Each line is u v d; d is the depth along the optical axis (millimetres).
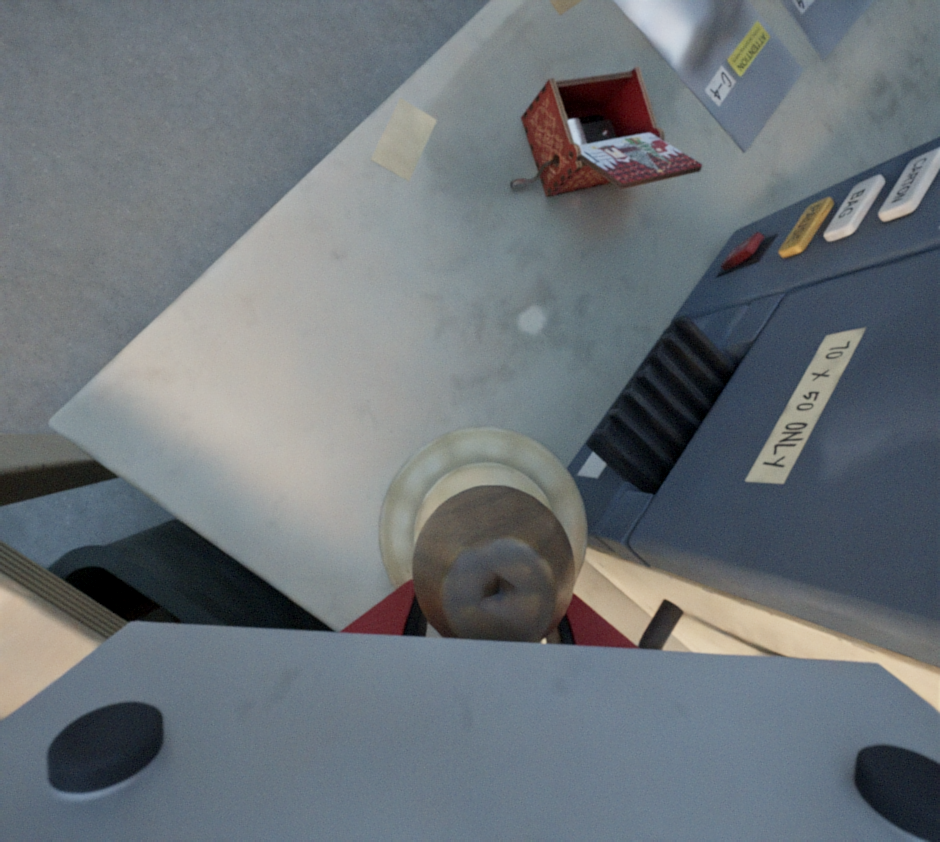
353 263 298
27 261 873
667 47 374
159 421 262
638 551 224
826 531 158
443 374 311
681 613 261
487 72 332
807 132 421
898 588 132
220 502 269
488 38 333
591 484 284
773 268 294
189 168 960
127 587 710
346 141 301
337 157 298
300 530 281
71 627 205
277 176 1009
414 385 305
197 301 271
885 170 274
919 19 475
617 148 308
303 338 287
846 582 143
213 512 268
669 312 367
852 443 173
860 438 172
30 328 869
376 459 296
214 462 269
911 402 166
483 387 319
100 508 887
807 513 167
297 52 1035
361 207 301
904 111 461
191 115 966
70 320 888
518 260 332
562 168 315
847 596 140
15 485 375
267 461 278
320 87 1045
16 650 199
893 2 464
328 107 1048
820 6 432
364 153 304
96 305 901
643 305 360
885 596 133
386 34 1096
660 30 370
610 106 348
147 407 261
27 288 871
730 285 320
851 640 154
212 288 274
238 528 271
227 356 274
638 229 363
